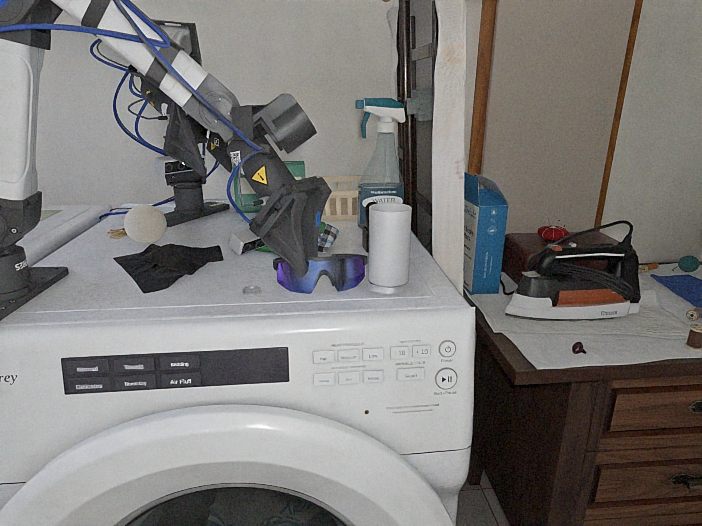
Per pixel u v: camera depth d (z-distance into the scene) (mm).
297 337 611
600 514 1071
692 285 1280
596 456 1013
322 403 628
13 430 597
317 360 615
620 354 951
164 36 585
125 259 831
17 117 591
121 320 620
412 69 1105
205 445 563
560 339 1008
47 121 1262
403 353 626
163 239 947
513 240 1307
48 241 921
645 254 1563
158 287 714
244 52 1251
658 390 975
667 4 1312
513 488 1252
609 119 1367
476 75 1317
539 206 1435
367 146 1361
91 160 1304
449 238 904
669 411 992
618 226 1520
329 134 1340
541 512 1087
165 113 829
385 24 1261
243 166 666
